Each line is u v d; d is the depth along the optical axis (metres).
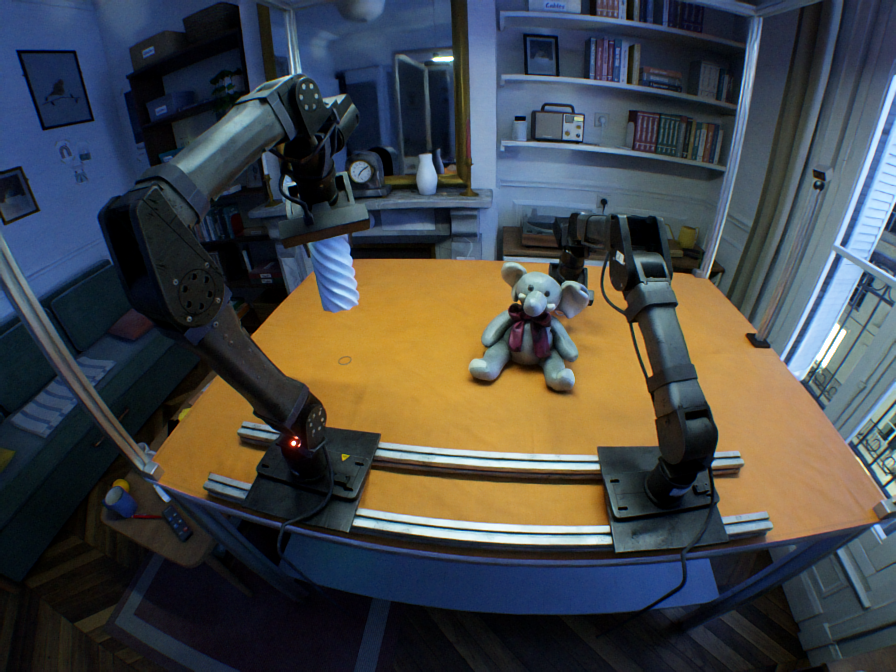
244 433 0.592
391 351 0.838
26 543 0.882
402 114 1.502
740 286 1.332
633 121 1.509
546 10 1.235
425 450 0.565
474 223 1.606
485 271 1.182
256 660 0.848
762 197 1.160
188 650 0.828
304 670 0.843
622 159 1.769
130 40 1.523
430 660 0.901
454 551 0.448
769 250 1.122
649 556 0.409
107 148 1.840
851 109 0.701
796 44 0.775
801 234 0.604
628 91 1.486
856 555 0.649
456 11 1.174
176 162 0.232
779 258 1.166
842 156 0.786
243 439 0.604
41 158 1.365
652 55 1.394
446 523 0.457
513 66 1.576
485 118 1.481
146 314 0.257
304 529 0.473
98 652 0.735
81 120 1.563
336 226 0.446
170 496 0.575
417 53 1.322
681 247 1.816
